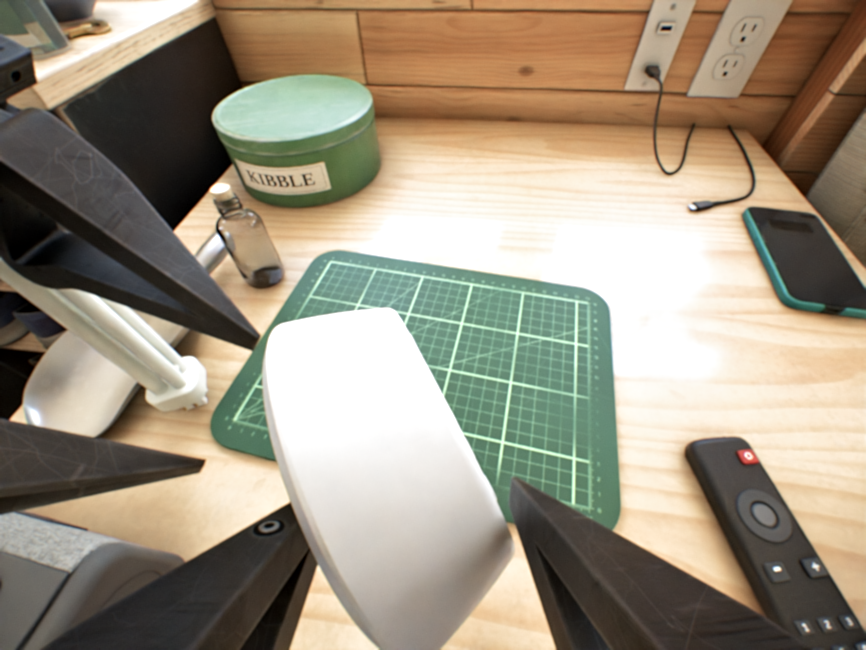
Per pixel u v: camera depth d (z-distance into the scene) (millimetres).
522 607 210
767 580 203
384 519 78
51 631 151
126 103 404
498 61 528
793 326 328
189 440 274
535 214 435
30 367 888
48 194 88
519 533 99
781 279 350
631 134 552
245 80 589
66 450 77
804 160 497
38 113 92
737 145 526
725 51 485
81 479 77
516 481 101
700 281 364
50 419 277
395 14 500
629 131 558
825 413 277
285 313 344
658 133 553
